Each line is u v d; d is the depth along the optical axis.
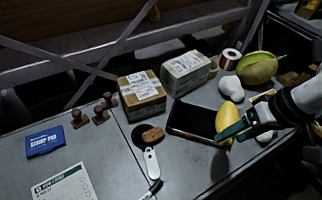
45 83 0.881
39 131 0.671
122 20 0.759
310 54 1.226
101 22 0.720
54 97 0.960
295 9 0.873
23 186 0.555
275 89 0.867
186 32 0.808
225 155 0.648
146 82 0.715
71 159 0.613
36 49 0.537
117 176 0.586
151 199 0.550
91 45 0.647
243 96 0.775
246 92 0.845
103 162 0.612
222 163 0.630
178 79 0.711
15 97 1.048
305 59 1.262
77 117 0.648
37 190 0.548
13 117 0.965
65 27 0.666
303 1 0.837
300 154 1.470
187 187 0.576
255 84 0.830
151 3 0.627
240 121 0.378
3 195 0.537
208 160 0.634
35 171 0.583
